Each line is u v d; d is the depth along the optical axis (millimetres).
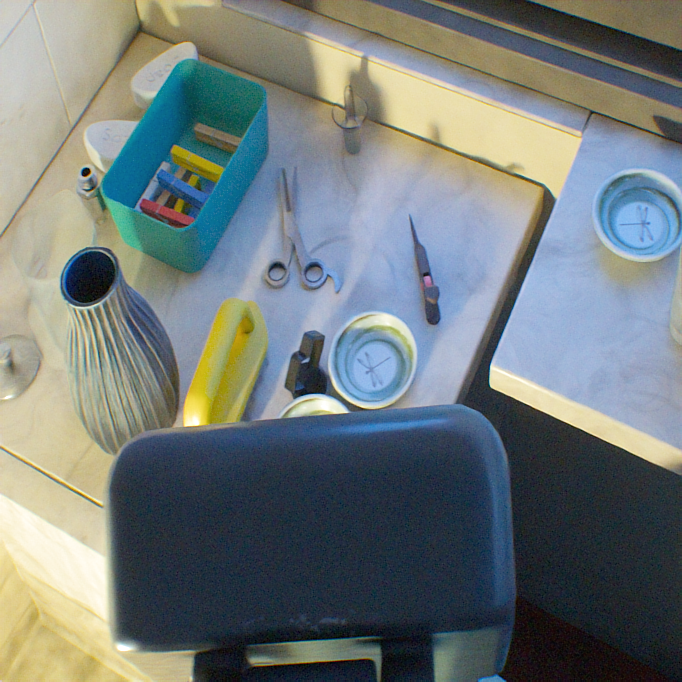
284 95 1390
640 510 1572
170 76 1325
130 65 1447
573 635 1874
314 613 304
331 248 1263
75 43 1360
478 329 1187
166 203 1303
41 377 1220
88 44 1383
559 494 1653
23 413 1200
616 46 1209
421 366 1172
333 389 1171
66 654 1326
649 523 1580
